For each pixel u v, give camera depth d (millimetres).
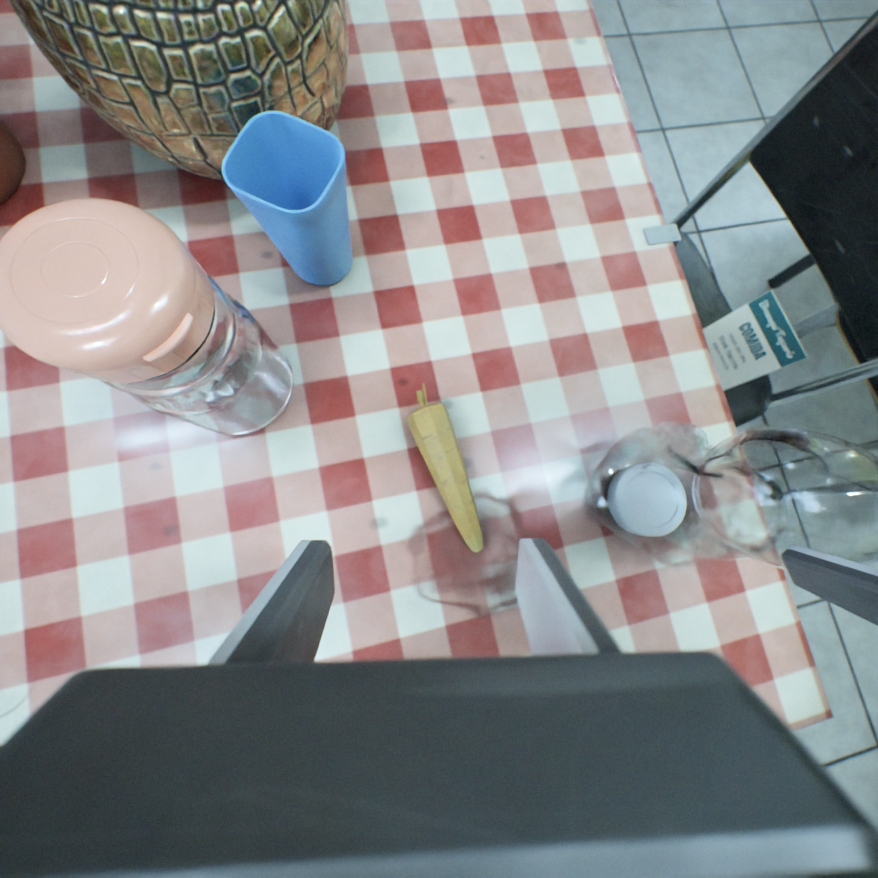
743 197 1322
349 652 288
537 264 356
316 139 251
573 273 358
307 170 278
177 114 239
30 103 334
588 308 354
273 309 325
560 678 53
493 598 304
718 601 321
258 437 307
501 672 54
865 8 1530
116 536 286
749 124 1377
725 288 1255
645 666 55
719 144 1349
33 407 294
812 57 1459
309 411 314
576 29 406
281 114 244
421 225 351
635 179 382
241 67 228
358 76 371
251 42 222
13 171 313
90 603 277
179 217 330
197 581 286
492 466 322
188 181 336
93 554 282
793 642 322
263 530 296
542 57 396
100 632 275
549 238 362
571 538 318
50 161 327
